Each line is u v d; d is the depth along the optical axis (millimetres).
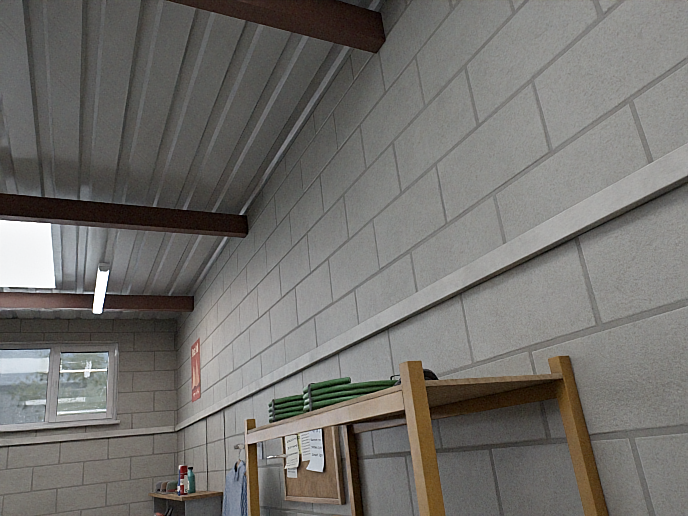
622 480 1127
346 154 2432
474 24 1656
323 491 2409
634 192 1105
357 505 2102
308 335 2712
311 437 2539
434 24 1854
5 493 5132
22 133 2739
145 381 6015
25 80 2386
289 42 2373
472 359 1578
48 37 2172
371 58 2266
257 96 2665
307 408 1601
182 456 5611
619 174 1174
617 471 1139
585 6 1282
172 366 6197
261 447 3259
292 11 1989
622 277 1153
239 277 3969
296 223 2958
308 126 2879
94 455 5555
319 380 2560
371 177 2204
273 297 3241
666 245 1070
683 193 1046
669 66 1085
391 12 2131
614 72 1199
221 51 2349
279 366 3078
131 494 5573
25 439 5324
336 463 2289
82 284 4988
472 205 1617
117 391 5860
